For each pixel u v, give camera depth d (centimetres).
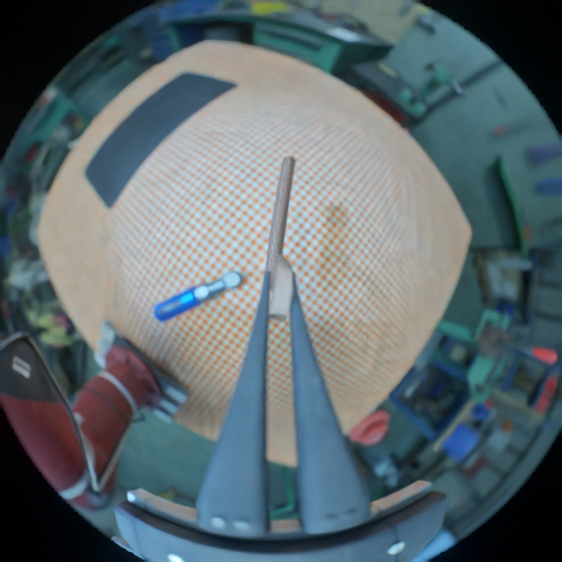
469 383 37.5
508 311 146.7
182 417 36.3
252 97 30.1
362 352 41.6
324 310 38.6
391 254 40.0
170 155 29.4
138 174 28.4
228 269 34.8
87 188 24.4
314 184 35.5
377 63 33.5
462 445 38.2
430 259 42.6
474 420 70.6
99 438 8.6
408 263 41.2
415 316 43.5
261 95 30.3
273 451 42.0
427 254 42.3
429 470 122.5
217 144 31.1
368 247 38.8
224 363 36.6
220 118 30.0
